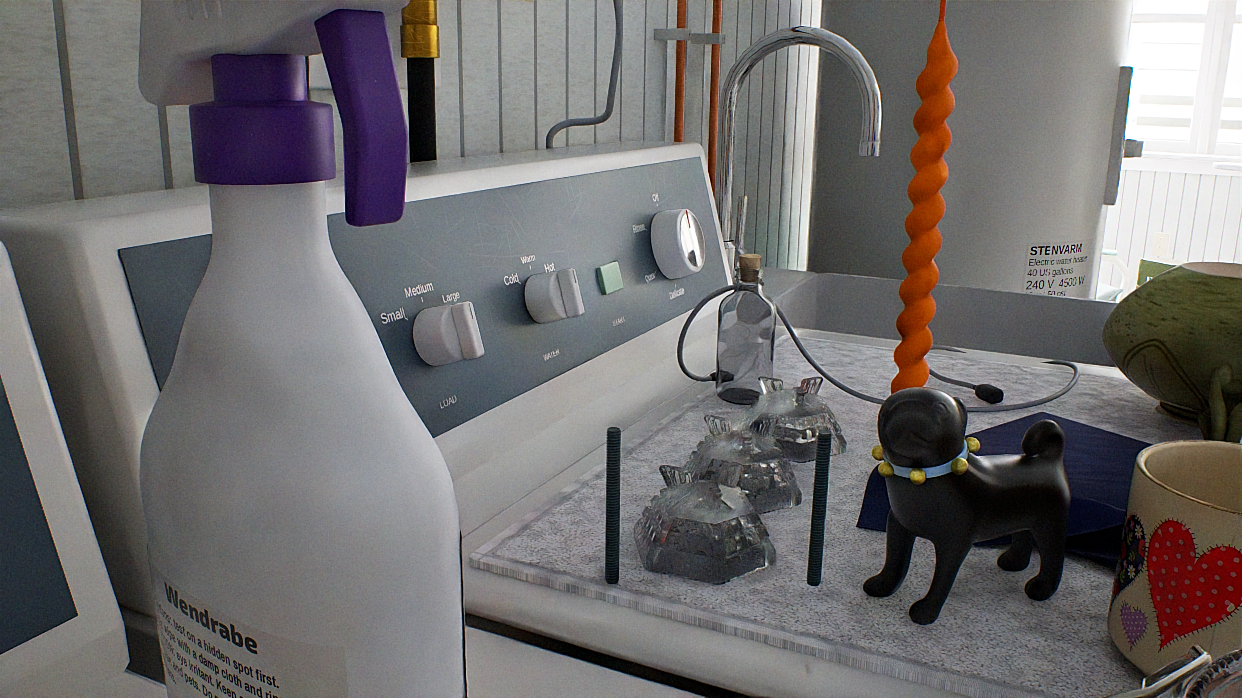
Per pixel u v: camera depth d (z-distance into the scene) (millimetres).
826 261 1682
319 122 236
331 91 748
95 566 383
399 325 556
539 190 703
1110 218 4724
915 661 377
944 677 366
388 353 545
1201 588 335
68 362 411
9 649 349
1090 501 469
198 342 242
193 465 244
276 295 235
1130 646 363
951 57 541
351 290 253
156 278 424
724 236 1319
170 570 260
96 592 382
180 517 249
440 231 599
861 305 1539
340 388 234
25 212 430
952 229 1509
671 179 900
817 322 1558
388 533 230
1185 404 617
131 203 463
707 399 690
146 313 417
